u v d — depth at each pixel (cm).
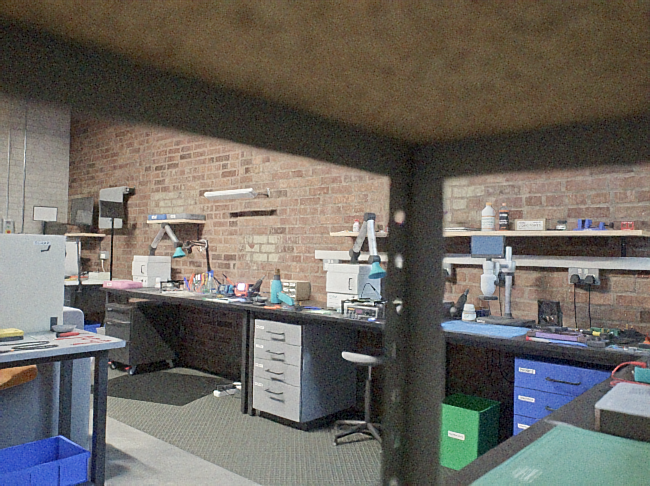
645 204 268.0
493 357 317.2
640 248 268.8
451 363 335.0
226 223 484.7
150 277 500.0
